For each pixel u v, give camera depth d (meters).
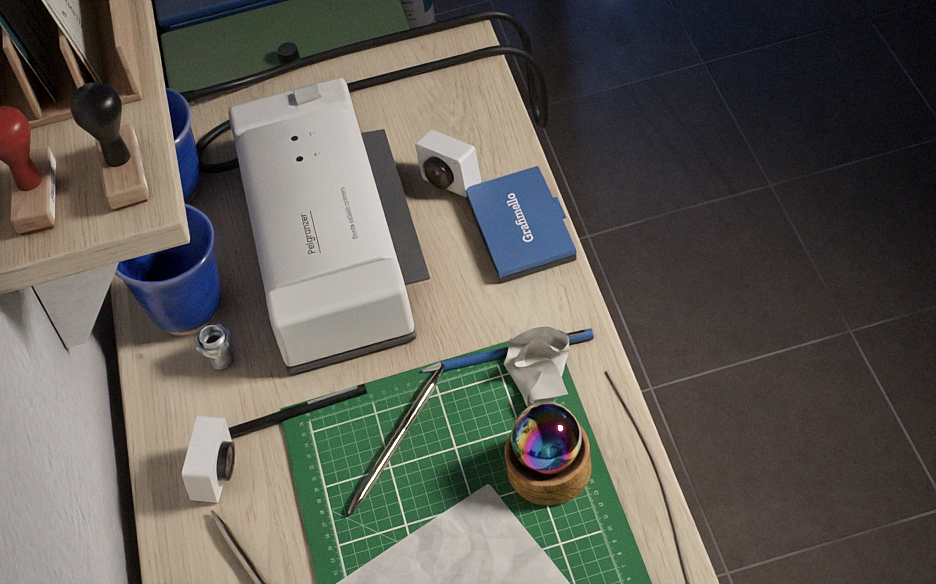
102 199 0.857
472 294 1.128
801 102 2.488
